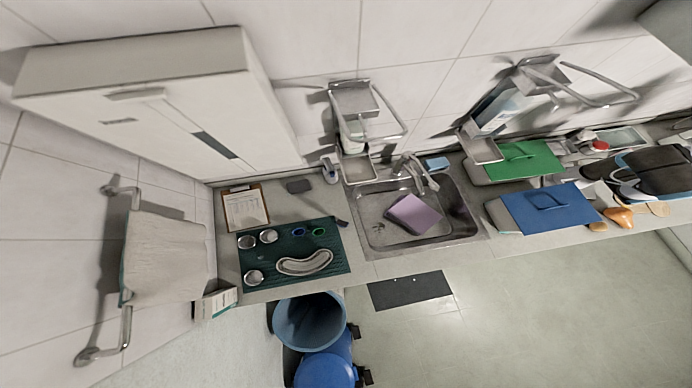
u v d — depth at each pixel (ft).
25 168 1.073
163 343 1.514
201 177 1.633
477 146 2.159
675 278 4.969
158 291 1.268
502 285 4.913
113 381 1.197
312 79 1.245
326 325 3.680
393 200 3.204
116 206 1.461
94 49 0.822
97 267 1.254
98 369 1.130
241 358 2.349
